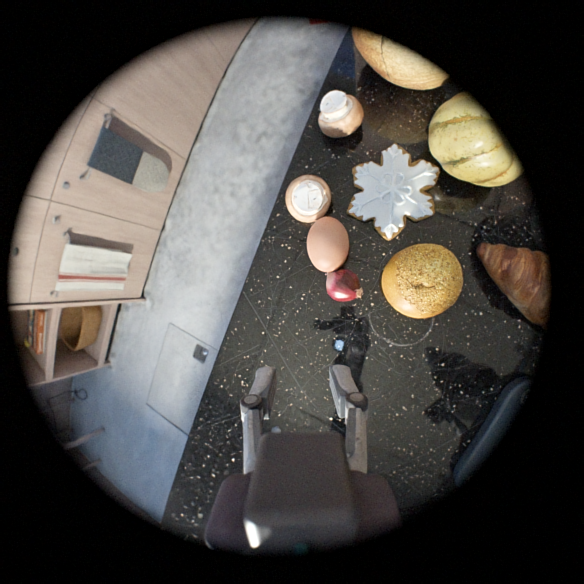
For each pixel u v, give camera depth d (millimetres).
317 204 236
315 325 271
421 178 229
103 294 1203
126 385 1574
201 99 1242
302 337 275
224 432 308
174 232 1433
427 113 231
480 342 219
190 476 328
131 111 936
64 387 1724
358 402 116
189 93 1155
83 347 1475
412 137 237
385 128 246
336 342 264
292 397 279
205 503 321
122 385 1588
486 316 217
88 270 1013
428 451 232
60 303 983
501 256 190
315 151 270
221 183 1331
